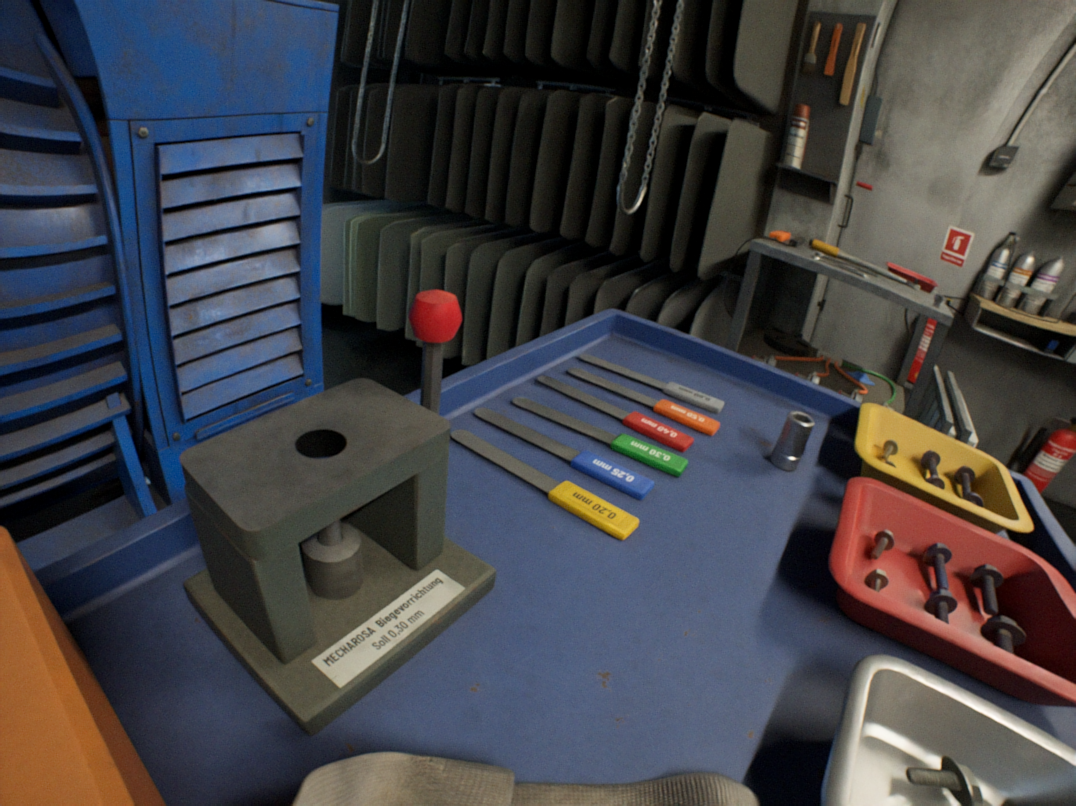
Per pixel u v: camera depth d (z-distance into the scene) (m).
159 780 0.138
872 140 1.996
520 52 1.709
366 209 2.584
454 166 1.960
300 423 0.194
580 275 1.867
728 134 1.378
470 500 0.300
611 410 0.404
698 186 1.582
